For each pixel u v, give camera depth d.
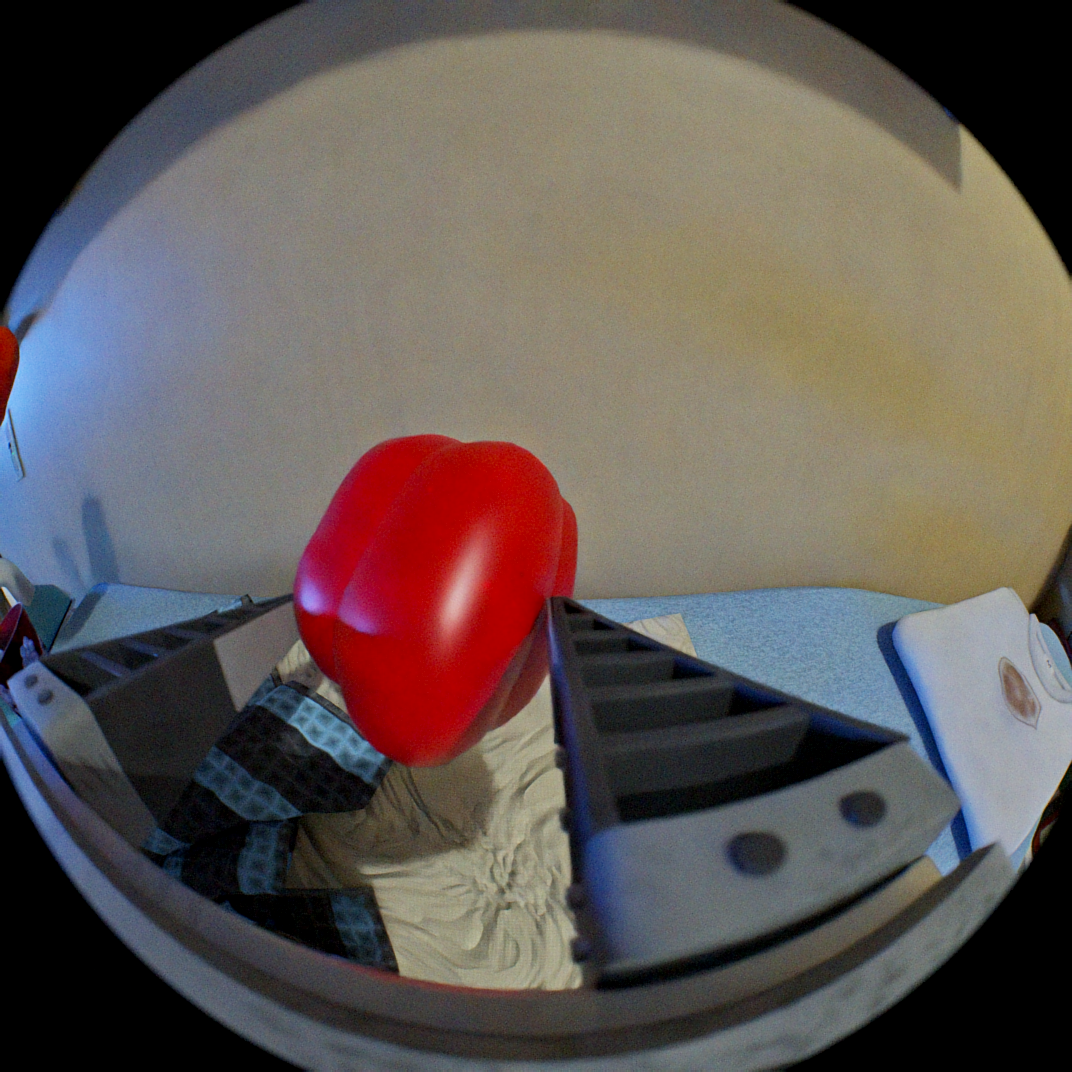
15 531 0.220
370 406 0.191
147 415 0.175
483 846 0.127
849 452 0.205
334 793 0.130
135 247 0.099
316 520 0.232
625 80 0.090
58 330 0.100
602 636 0.070
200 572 0.260
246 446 0.199
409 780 0.150
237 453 0.201
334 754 0.144
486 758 0.162
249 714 0.132
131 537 0.237
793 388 0.184
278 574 0.259
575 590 0.267
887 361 0.167
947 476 0.210
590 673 0.059
